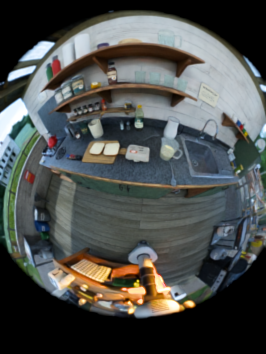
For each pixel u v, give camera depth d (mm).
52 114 578
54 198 1133
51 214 894
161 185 484
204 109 458
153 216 1110
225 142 638
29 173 587
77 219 1003
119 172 534
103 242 831
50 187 1257
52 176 1424
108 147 590
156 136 716
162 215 1108
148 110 666
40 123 627
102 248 750
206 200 1131
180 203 1187
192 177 503
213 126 562
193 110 528
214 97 272
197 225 889
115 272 323
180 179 500
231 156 537
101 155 585
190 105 496
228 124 344
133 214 1138
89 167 553
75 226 913
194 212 1053
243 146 316
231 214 653
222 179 463
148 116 726
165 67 243
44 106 386
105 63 211
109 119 779
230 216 637
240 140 369
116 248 783
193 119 614
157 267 470
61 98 334
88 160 564
